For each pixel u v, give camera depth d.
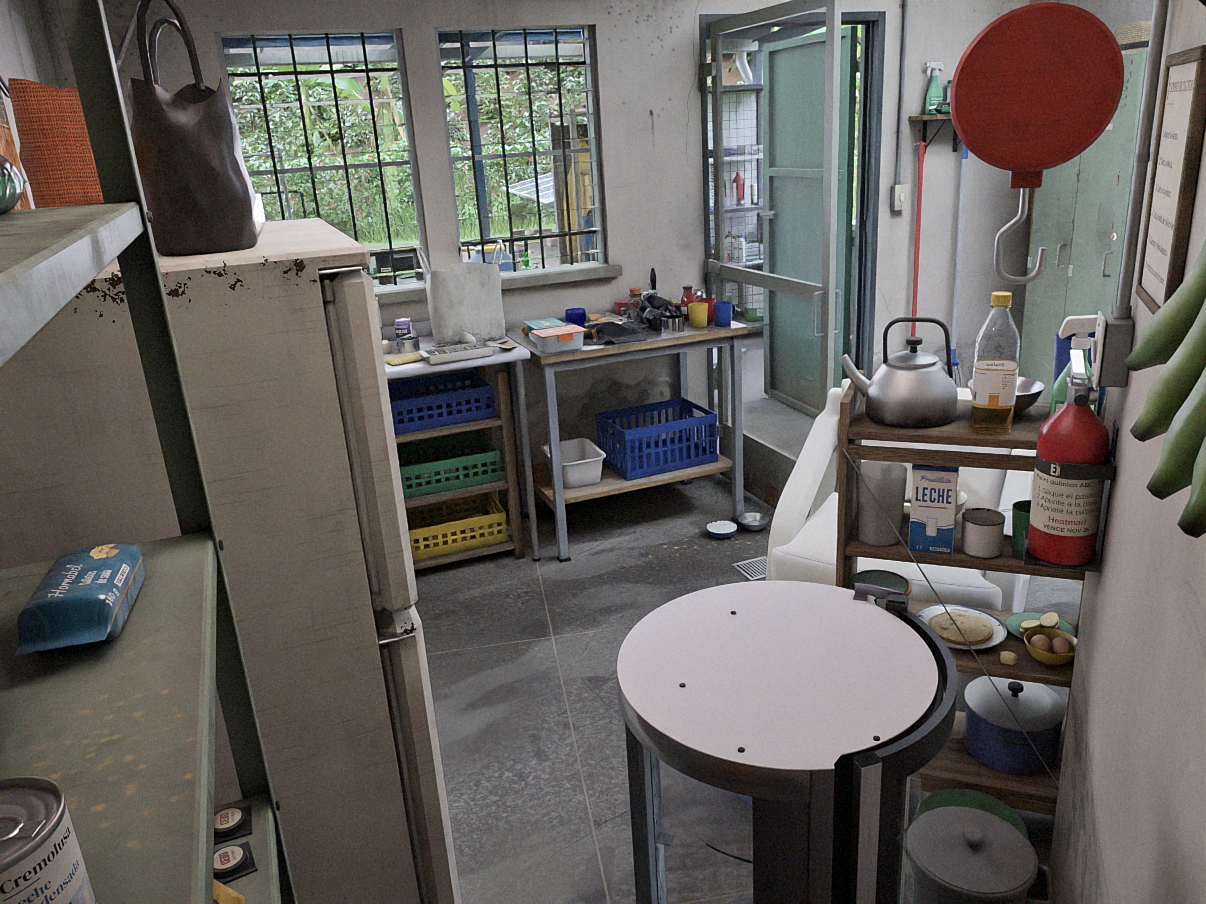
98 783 0.588
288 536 1.138
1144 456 1.294
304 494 1.131
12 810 0.452
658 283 4.149
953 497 1.889
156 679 0.701
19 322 0.333
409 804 1.328
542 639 3.151
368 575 1.213
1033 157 0.972
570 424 4.184
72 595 0.741
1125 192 3.637
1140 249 1.445
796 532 2.753
